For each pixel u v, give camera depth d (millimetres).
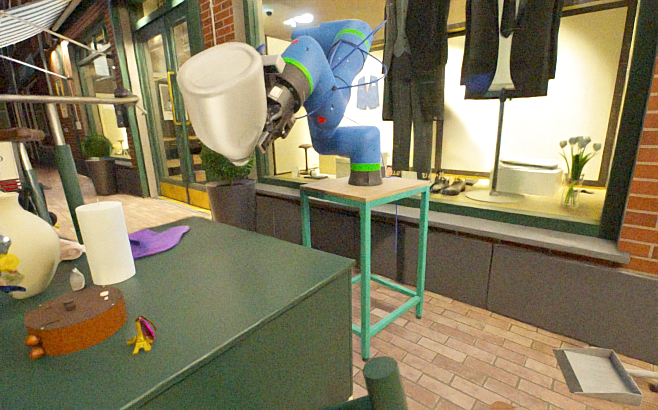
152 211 3796
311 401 640
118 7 3928
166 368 386
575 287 1360
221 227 935
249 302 532
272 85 619
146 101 4274
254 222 2520
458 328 1507
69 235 2977
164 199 4435
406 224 1881
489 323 1538
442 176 1825
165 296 554
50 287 590
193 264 683
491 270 1583
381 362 360
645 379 1173
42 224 551
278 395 551
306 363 607
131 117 4279
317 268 656
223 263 687
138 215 3630
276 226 2672
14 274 511
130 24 4038
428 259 1803
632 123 1224
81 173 7169
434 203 1844
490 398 1114
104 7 4242
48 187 1337
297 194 2438
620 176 1281
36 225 539
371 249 2058
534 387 1155
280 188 2655
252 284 593
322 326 635
